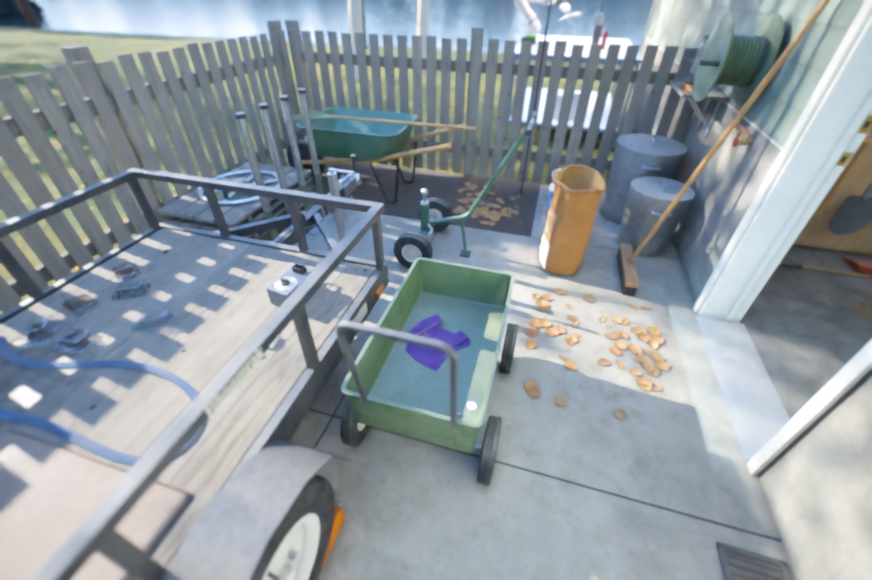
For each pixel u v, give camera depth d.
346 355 1.055
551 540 1.351
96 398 1.200
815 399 1.287
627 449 1.616
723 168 2.328
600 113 3.132
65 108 2.007
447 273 1.875
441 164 3.771
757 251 1.955
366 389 1.468
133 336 1.406
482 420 1.189
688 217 2.719
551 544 1.341
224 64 2.878
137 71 2.297
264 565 0.893
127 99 2.272
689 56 2.763
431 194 3.514
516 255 2.747
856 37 1.427
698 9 3.367
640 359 1.998
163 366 1.303
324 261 1.256
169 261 1.783
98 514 0.661
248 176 2.953
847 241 2.770
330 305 1.553
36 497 0.967
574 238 2.371
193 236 1.954
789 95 1.804
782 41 1.951
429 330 1.755
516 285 2.477
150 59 2.357
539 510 1.427
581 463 1.567
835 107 1.544
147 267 1.742
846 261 2.717
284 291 1.481
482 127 3.456
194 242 1.909
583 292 2.427
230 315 1.502
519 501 1.451
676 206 2.480
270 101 3.410
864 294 2.436
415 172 3.910
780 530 1.372
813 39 1.710
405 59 3.301
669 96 2.936
